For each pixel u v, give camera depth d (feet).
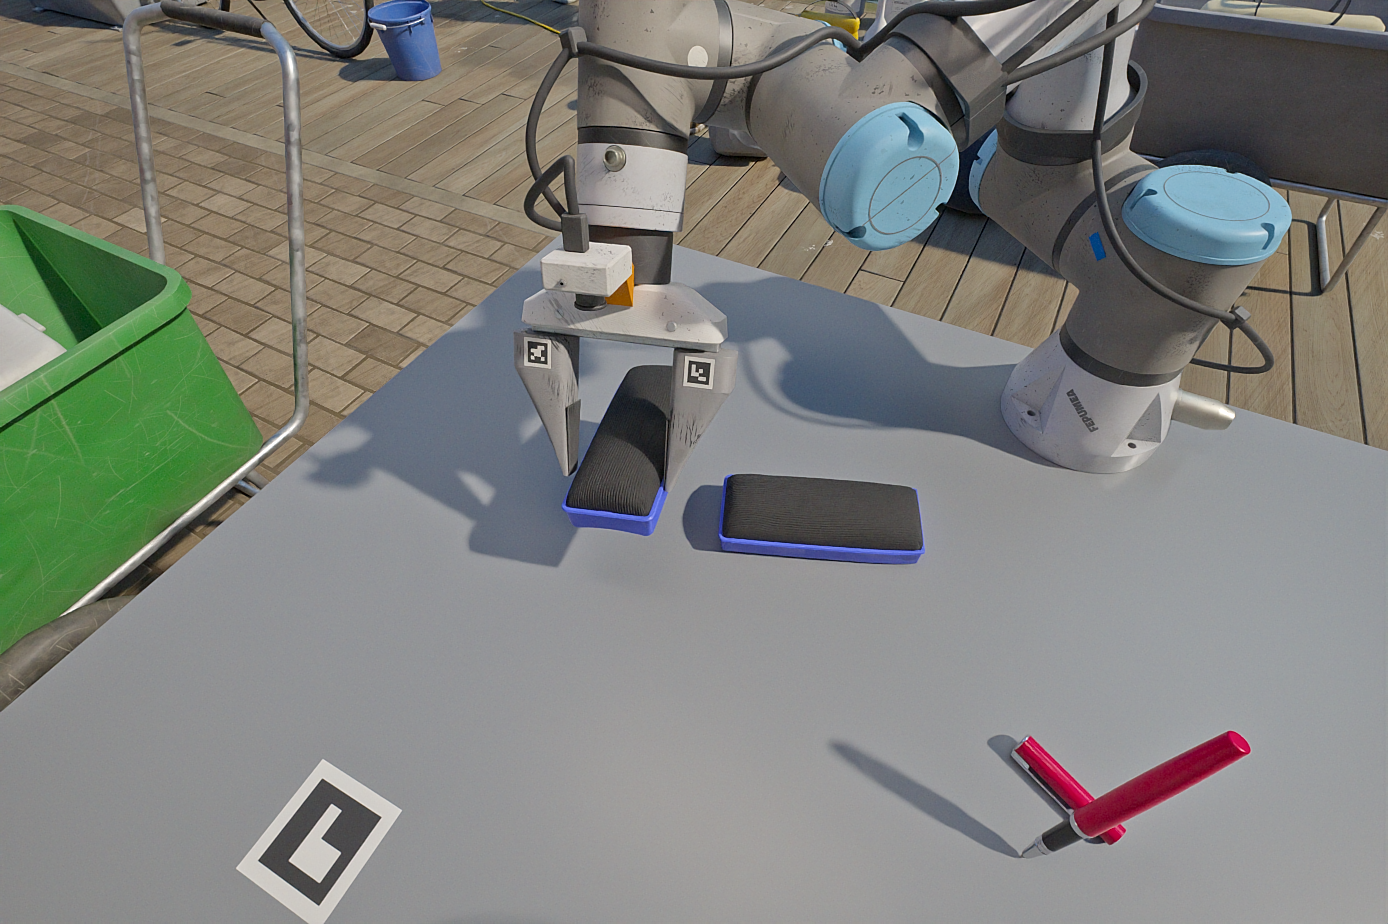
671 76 1.107
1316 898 1.157
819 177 1.010
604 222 1.169
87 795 1.325
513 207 7.772
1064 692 1.395
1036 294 6.457
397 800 1.302
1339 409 5.401
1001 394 1.946
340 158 8.676
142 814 1.300
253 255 7.309
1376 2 5.859
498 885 1.207
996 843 1.225
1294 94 5.330
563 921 1.170
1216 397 5.526
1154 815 1.245
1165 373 1.554
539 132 8.974
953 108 0.967
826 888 1.188
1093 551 1.605
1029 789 1.280
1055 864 1.201
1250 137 5.681
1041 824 1.242
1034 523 1.661
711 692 1.418
